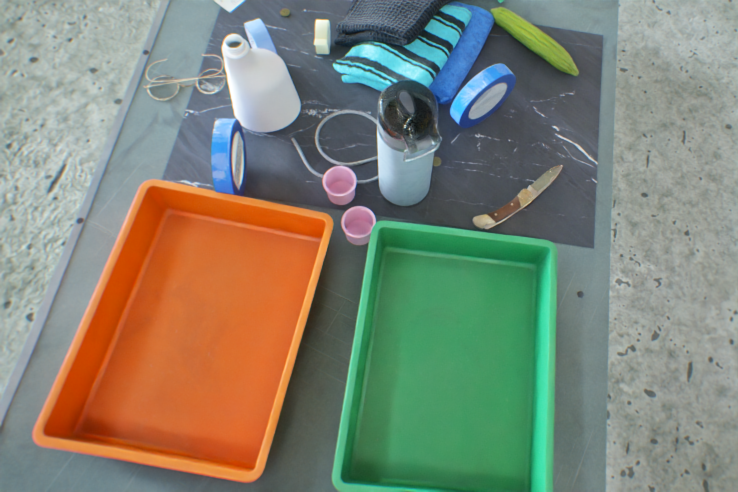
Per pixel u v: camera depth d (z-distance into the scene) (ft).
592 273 3.456
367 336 3.135
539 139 3.749
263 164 3.522
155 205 3.255
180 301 3.182
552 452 2.849
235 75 3.172
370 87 3.779
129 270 3.124
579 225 3.556
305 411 3.051
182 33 3.804
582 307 3.377
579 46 4.039
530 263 3.413
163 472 2.901
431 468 2.991
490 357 3.213
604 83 3.951
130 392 3.001
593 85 3.933
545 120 3.804
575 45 4.039
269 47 3.485
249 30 3.485
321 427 3.031
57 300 3.148
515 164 3.669
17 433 2.914
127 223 3.075
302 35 3.875
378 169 3.575
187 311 3.166
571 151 3.737
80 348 2.851
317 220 3.197
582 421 3.152
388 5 3.790
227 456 2.933
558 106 3.851
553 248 3.227
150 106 3.599
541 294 3.270
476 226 3.474
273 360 3.112
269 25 3.880
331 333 3.203
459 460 3.015
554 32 4.064
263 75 3.212
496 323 3.283
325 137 3.622
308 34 3.882
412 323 3.242
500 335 3.260
